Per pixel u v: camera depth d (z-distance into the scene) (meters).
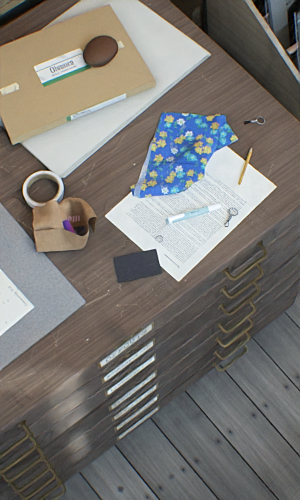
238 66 2.257
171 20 2.331
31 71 2.226
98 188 2.108
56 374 1.908
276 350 2.865
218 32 2.553
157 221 2.064
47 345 1.938
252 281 2.207
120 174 2.123
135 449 2.734
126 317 1.962
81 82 2.205
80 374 1.921
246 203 2.079
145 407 2.538
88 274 2.011
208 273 2.004
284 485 2.668
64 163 2.132
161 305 1.973
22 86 2.206
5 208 2.091
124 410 2.415
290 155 2.135
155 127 2.179
